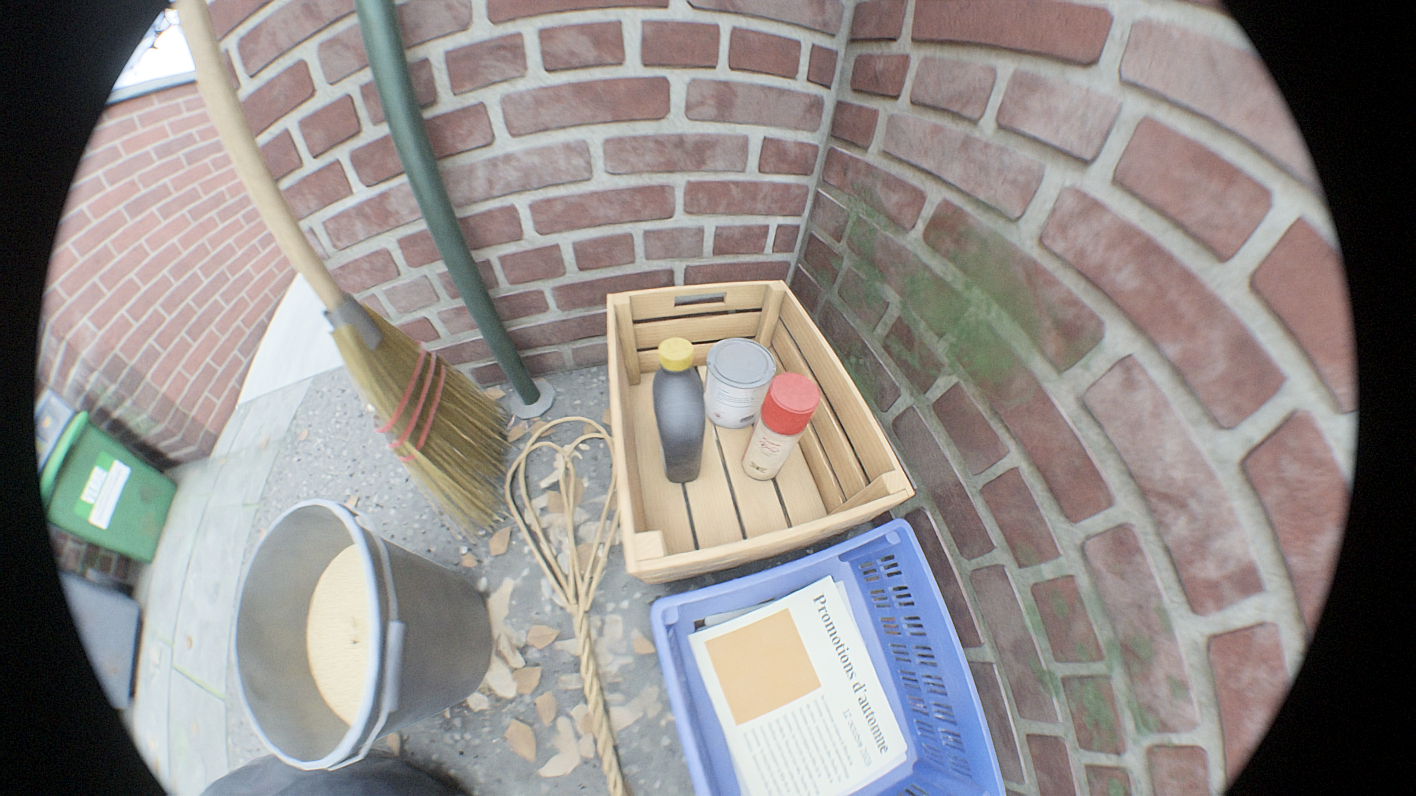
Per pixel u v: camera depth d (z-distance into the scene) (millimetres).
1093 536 128
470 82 203
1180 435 66
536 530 436
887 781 200
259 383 547
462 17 139
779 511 462
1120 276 96
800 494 480
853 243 387
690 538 434
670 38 226
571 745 248
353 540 245
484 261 394
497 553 401
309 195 195
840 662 296
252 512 320
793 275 573
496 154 286
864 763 207
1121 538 103
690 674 317
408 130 177
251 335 563
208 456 345
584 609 359
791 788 196
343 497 407
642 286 520
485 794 176
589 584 396
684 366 348
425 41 142
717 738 263
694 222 449
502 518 443
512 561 403
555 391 608
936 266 269
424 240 332
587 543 427
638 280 508
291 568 171
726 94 296
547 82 238
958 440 281
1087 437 141
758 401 502
